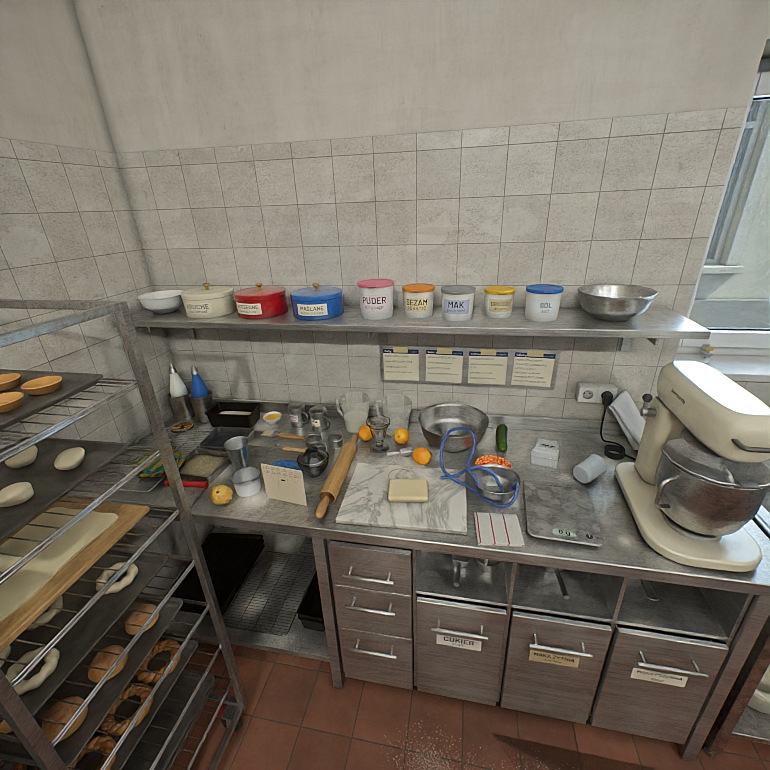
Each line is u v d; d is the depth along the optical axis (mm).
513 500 1248
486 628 1327
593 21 1160
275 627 1709
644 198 1305
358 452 1597
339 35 1285
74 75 1406
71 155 1402
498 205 1392
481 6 1192
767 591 1016
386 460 1541
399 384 1749
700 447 1010
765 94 1291
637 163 1272
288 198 1516
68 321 766
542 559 1112
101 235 1525
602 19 1155
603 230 1364
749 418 911
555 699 1406
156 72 1430
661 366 1510
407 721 1541
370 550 1282
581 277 1436
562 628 1261
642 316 1341
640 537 1155
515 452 1558
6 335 666
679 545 1075
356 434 1645
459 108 1303
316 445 1552
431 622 1367
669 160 1254
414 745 1473
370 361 1730
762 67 1283
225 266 1678
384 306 1415
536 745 1462
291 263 1618
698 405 1016
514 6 1179
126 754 1078
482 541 1151
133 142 1545
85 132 1452
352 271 1584
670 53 1157
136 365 931
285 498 1341
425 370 1694
